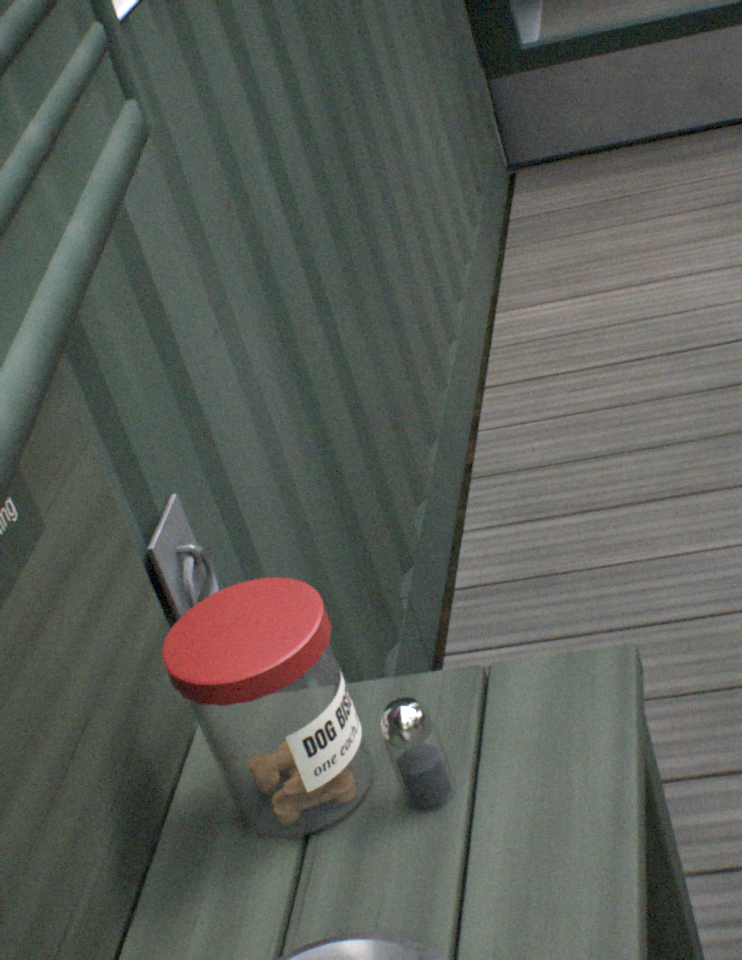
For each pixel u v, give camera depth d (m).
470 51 3.281
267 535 1.499
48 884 0.959
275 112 1.766
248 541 1.452
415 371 2.249
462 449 2.466
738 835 1.645
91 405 1.188
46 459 1.054
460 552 2.257
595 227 3.123
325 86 2.034
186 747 1.227
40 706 0.988
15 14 0.857
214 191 1.553
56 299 0.803
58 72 0.932
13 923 0.911
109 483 1.200
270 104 1.752
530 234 3.183
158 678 1.172
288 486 1.602
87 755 1.039
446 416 2.390
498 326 2.858
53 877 0.966
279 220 1.753
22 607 0.988
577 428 2.466
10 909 0.910
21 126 0.836
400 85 2.513
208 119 1.564
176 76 1.500
